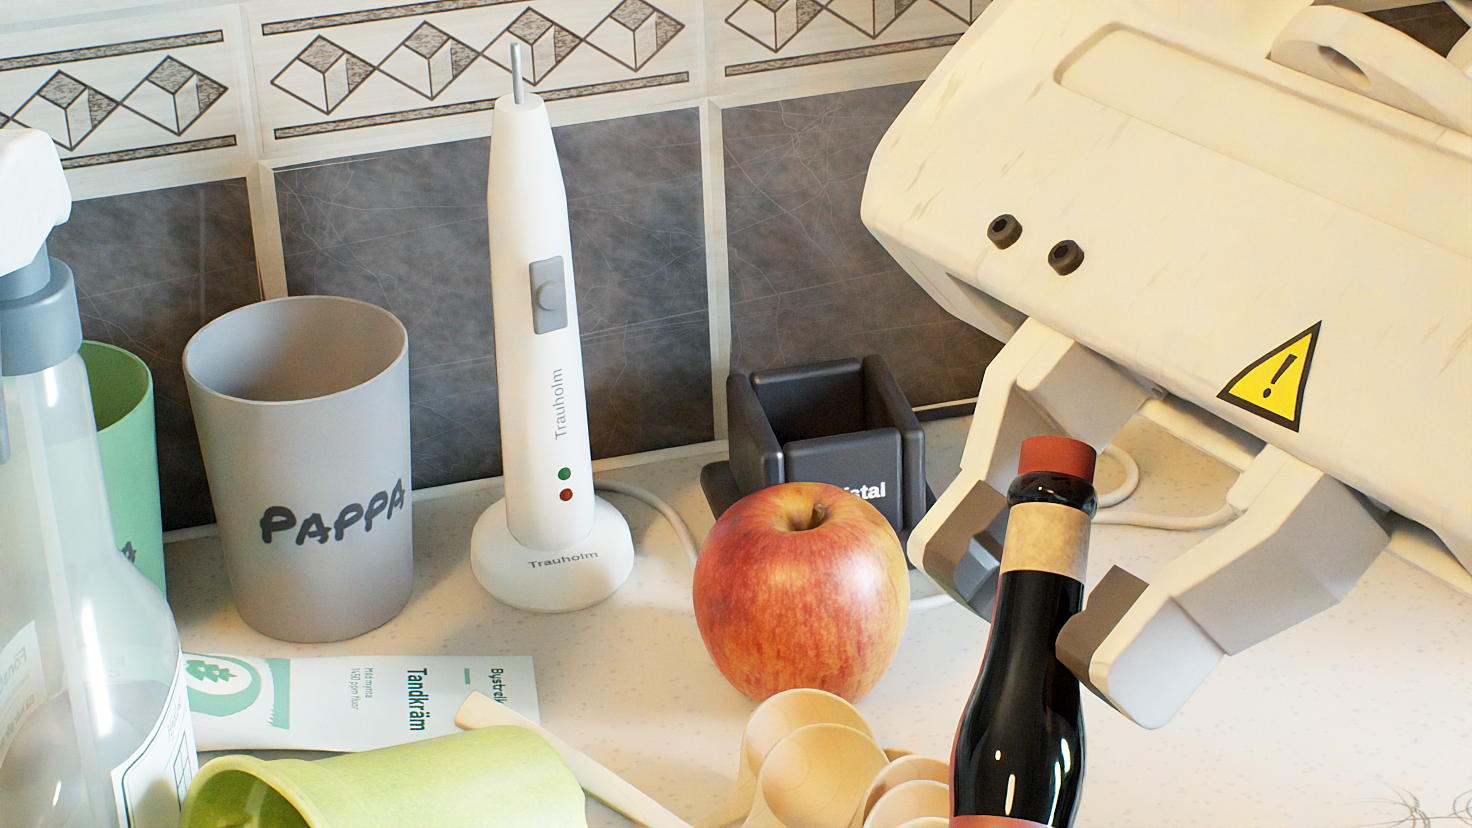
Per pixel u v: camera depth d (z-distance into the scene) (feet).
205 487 3.662
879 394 3.581
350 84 3.477
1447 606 3.458
